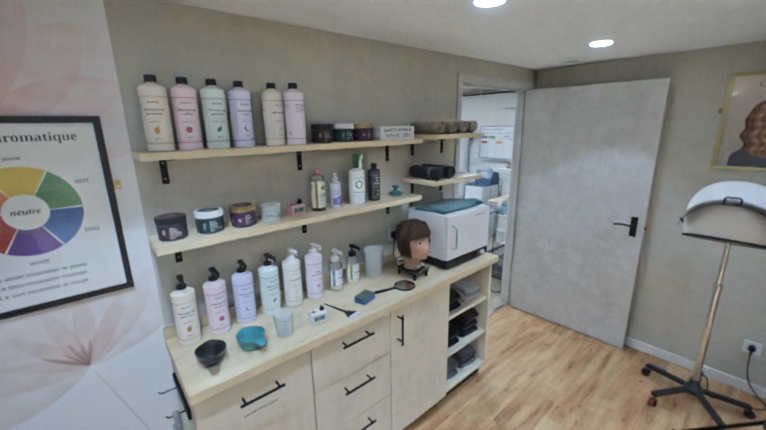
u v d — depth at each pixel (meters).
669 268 2.506
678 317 2.515
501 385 2.390
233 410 1.244
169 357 1.445
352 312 1.584
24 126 1.051
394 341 1.757
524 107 3.017
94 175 1.178
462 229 2.051
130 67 1.198
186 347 1.360
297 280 1.639
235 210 1.386
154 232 1.332
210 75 1.362
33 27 1.034
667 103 2.359
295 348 1.345
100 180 1.191
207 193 1.431
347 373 1.581
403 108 2.051
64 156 1.121
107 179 1.196
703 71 2.199
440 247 2.022
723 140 2.177
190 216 1.404
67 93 1.107
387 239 2.156
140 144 1.255
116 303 1.291
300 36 1.570
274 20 1.474
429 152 2.266
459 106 2.361
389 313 1.695
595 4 1.336
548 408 2.191
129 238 1.282
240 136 1.354
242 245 1.565
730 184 1.760
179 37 1.274
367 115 1.890
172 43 1.264
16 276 1.097
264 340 1.307
